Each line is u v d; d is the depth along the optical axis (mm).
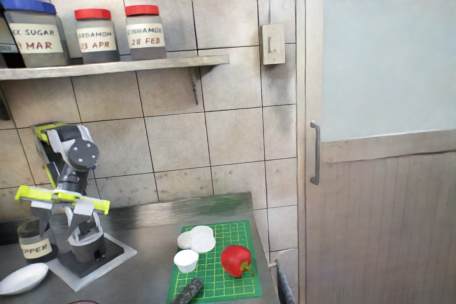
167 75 958
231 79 987
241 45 958
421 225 1296
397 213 1259
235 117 1028
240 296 746
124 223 1072
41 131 780
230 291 764
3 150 967
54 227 1043
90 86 939
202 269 850
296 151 1098
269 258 1234
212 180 1094
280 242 1213
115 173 1037
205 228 1012
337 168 1157
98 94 949
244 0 918
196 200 1079
